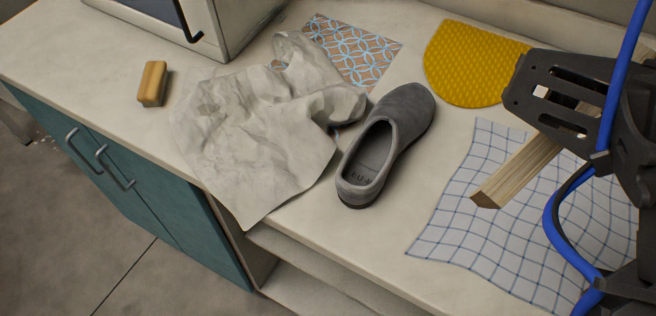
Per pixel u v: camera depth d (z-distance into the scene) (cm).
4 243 163.6
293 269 146.2
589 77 29.2
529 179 35.4
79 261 159.5
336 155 76.7
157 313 148.9
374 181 67.3
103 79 87.5
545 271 64.7
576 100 29.1
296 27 96.0
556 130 28.5
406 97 76.5
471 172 74.5
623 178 20.5
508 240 67.4
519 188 35.4
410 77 87.2
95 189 176.6
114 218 169.2
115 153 95.8
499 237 67.8
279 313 148.6
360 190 66.6
